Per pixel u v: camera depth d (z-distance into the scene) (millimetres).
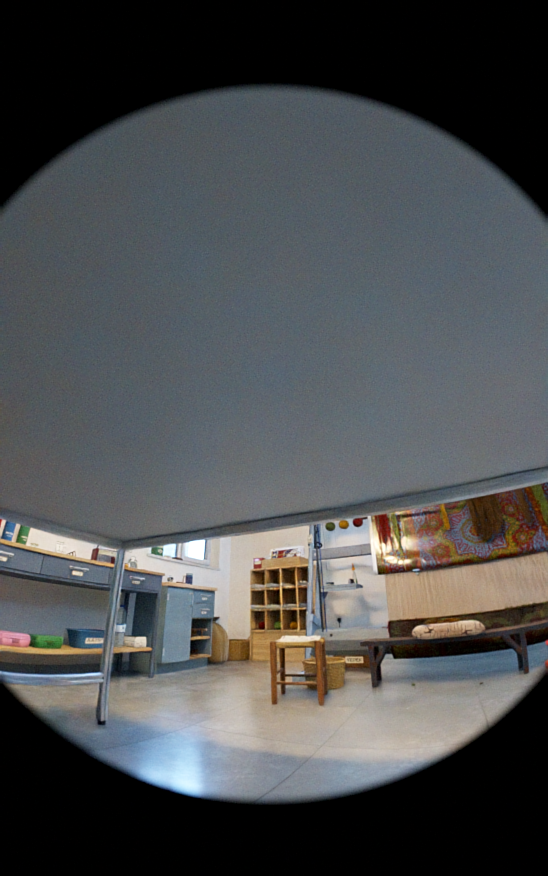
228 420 569
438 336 401
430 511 2637
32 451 660
